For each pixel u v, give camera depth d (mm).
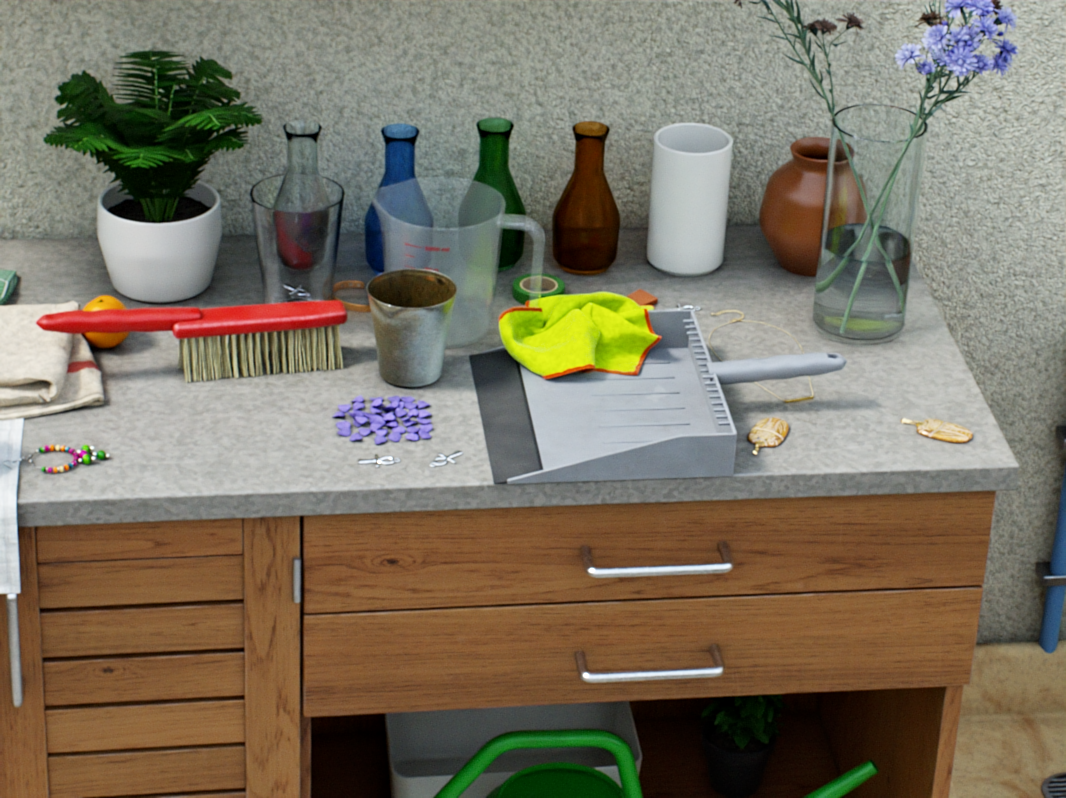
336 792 3201
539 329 2766
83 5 2807
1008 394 3217
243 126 2758
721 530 2632
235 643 2615
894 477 2608
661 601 2663
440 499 2542
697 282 2917
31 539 2519
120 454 2552
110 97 2778
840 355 2676
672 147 2925
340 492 2522
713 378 2648
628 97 2951
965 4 2541
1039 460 3270
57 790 2667
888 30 2959
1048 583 3317
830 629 2711
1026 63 3005
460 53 2896
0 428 2579
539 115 2946
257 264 2897
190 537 2545
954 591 2711
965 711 3397
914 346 2819
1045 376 3212
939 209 3079
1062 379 3218
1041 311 3167
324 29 2859
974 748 3351
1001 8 2766
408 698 2674
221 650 2624
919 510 2656
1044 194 3090
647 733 3330
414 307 2709
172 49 2845
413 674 2660
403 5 2860
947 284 3130
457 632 2644
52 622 2572
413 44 2883
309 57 2872
